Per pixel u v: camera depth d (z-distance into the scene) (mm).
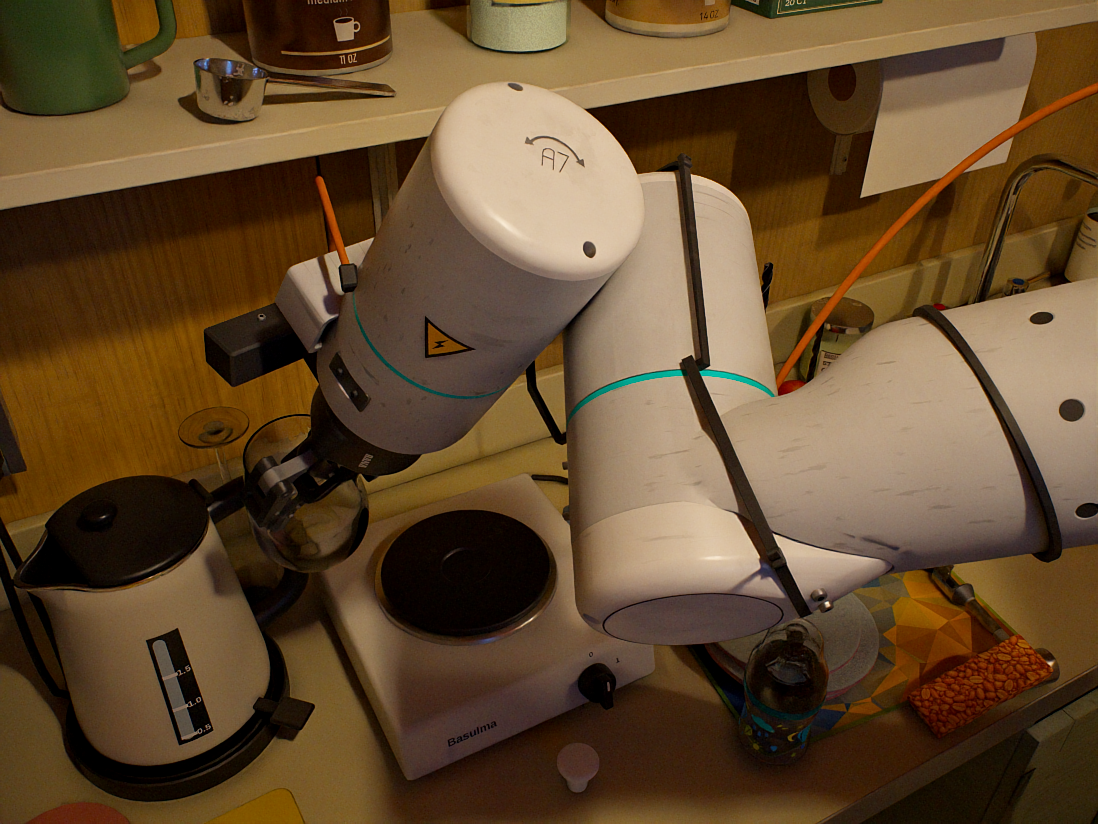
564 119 419
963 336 373
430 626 840
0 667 888
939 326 384
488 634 842
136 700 736
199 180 835
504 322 418
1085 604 970
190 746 772
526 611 857
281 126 613
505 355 445
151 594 698
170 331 894
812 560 382
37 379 858
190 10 762
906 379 371
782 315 1266
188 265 869
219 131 605
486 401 495
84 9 598
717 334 426
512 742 832
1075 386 348
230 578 772
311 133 614
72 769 805
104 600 689
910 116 1024
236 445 993
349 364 488
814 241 1250
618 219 407
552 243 385
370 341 465
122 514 727
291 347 583
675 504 387
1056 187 1443
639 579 381
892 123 1016
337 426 549
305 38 678
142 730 752
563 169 404
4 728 836
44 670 835
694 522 382
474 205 378
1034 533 368
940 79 1018
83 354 866
